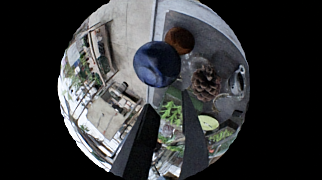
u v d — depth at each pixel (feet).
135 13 3.358
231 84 0.746
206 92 0.890
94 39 6.568
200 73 0.956
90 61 5.477
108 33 5.224
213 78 0.860
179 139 3.867
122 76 8.327
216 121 1.567
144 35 4.222
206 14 0.547
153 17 0.882
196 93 0.953
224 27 0.505
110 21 4.095
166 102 1.788
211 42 0.776
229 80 0.816
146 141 0.181
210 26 0.636
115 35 5.099
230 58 0.724
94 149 5.410
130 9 3.209
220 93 1.141
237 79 0.644
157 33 1.094
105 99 10.506
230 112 1.201
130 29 4.284
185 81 1.397
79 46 10.262
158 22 0.960
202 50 0.918
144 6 2.864
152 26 0.991
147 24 3.658
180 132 2.963
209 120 1.683
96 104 8.437
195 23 0.722
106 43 5.208
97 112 7.977
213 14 0.462
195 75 0.971
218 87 0.822
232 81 0.724
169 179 0.835
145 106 0.244
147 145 0.179
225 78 0.943
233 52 0.636
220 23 0.507
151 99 2.344
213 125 1.713
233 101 1.036
